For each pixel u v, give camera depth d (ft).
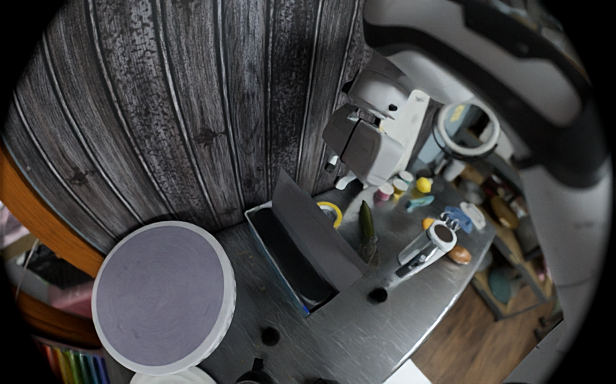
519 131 0.227
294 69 1.137
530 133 0.204
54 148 0.580
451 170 4.473
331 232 1.285
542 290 2.485
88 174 0.814
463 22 0.253
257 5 0.743
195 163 1.244
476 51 0.251
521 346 2.947
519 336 3.192
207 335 0.832
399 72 0.741
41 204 0.624
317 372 1.127
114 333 0.687
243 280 1.556
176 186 1.281
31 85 0.306
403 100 0.826
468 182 4.502
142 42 0.595
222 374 1.029
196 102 0.966
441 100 0.664
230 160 1.393
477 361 2.973
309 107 1.429
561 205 0.188
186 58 0.771
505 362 2.752
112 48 0.524
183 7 0.584
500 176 4.222
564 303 0.179
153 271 1.002
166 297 0.918
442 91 0.595
